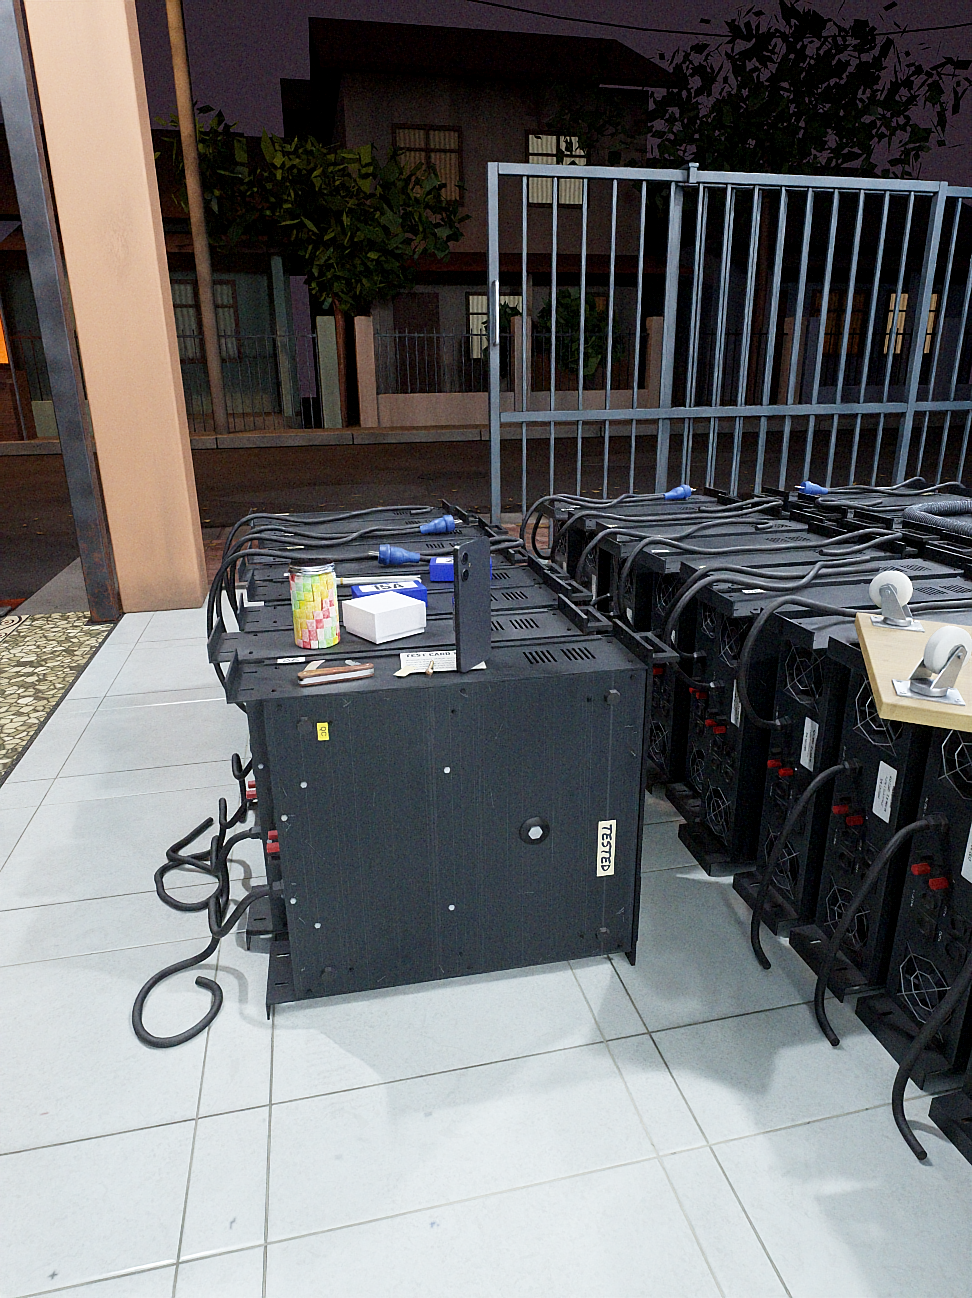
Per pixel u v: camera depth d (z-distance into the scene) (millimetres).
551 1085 1017
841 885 1193
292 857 1054
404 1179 900
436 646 1165
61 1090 1018
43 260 2567
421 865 1096
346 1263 815
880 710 817
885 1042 1062
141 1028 1098
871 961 1126
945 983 1003
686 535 1866
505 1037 1092
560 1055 1062
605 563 2038
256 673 1061
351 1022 1121
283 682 1029
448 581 1516
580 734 1079
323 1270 809
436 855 1095
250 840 1564
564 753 1084
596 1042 1082
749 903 1349
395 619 1169
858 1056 1053
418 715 1025
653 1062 1049
